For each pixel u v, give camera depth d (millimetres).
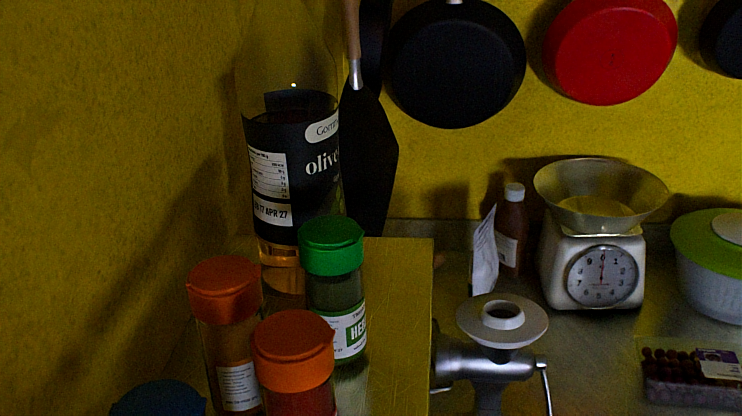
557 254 1340
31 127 350
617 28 1217
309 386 374
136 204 471
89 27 405
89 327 411
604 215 1371
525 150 1477
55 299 375
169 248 529
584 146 1460
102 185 423
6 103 331
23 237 345
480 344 1011
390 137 879
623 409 1162
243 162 720
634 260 1316
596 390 1201
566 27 1235
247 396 459
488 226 1388
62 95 378
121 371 454
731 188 1475
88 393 412
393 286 602
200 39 588
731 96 1379
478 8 1240
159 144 507
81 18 397
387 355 525
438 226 1572
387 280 610
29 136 349
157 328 510
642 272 1342
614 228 1280
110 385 439
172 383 349
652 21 1204
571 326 1352
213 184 627
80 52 396
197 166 586
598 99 1309
